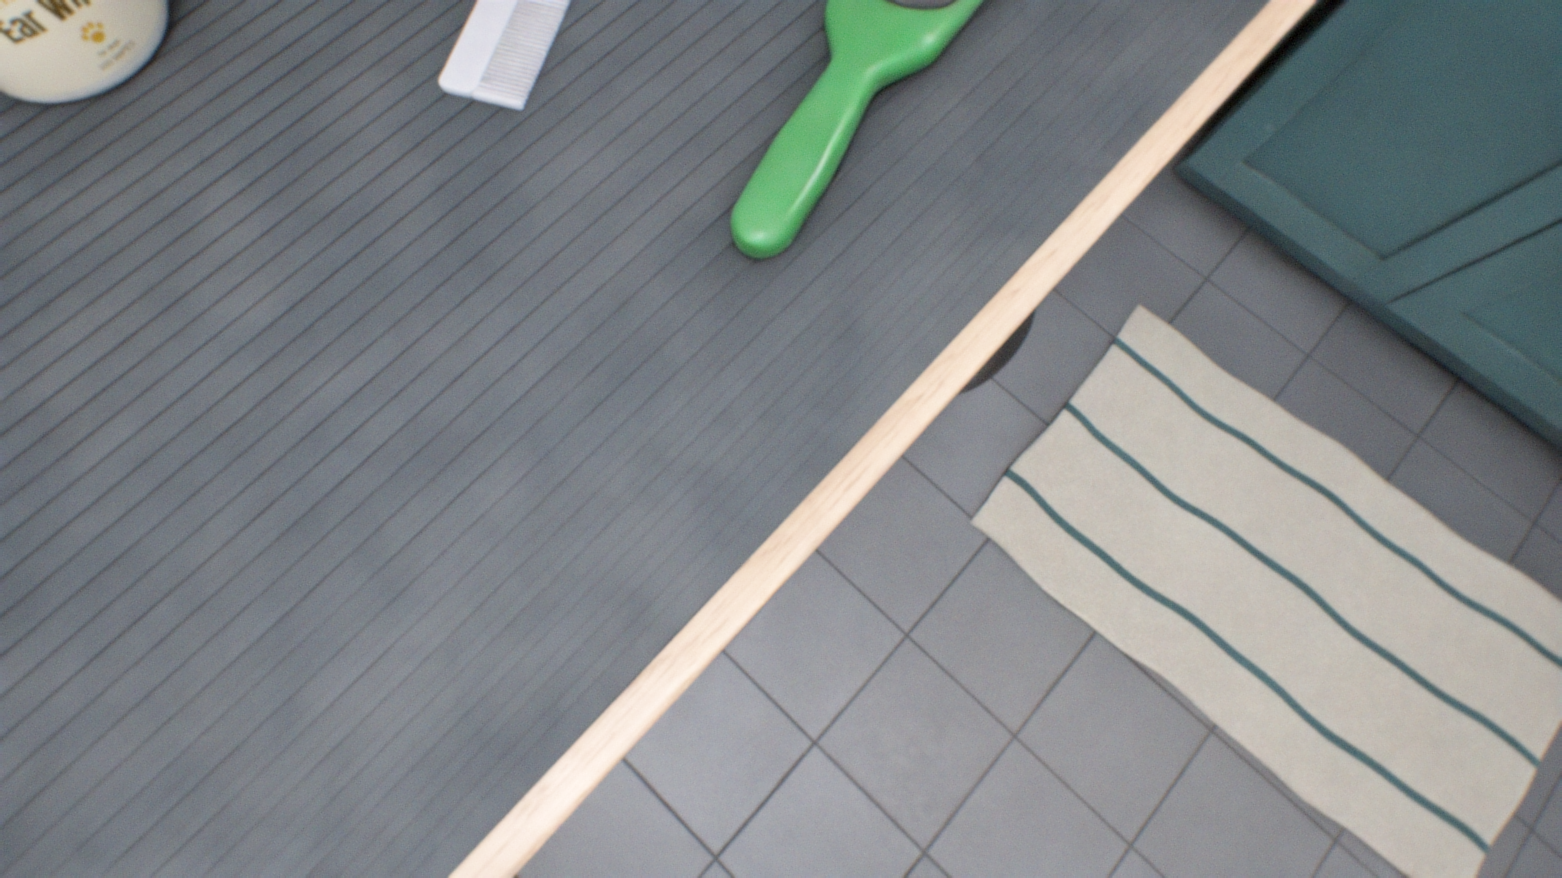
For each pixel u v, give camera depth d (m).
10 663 0.241
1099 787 0.958
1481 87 0.798
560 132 0.303
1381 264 1.013
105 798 0.229
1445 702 0.988
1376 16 0.814
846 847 0.935
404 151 0.299
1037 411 1.108
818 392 0.270
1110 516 1.057
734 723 0.976
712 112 0.306
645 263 0.286
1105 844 0.939
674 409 0.268
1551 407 0.987
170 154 0.297
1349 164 0.955
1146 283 1.172
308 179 0.295
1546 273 0.875
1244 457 1.084
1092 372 1.115
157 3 0.308
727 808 0.946
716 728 0.974
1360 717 0.981
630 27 0.318
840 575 1.034
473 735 0.236
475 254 0.285
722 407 0.268
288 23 0.318
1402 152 0.901
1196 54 0.319
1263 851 0.939
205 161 0.297
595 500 0.259
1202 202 1.217
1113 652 1.008
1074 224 0.298
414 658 0.242
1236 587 1.029
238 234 0.288
